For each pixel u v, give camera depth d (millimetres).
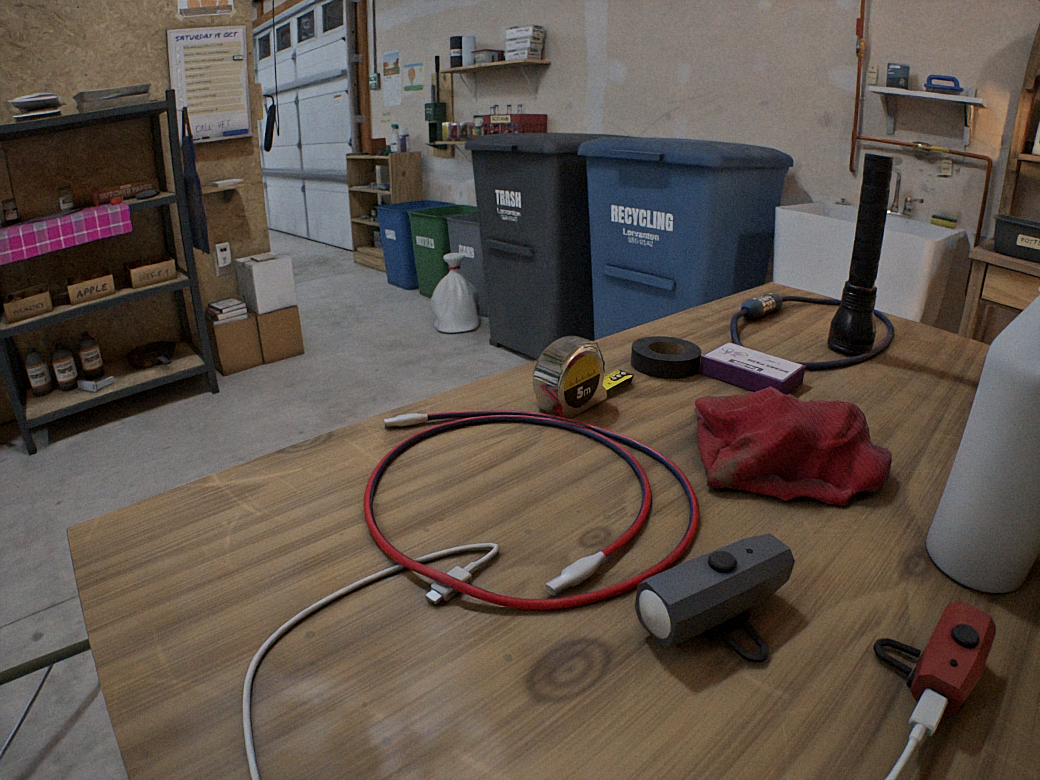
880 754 221
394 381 2727
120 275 2548
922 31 1727
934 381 589
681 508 397
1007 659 256
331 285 4320
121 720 236
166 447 2185
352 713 254
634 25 2654
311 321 3554
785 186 2395
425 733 246
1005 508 279
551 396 501
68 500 1837
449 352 3046
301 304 3894
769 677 268
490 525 383
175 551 352
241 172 2781
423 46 3899
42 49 1942
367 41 4395
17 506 1785
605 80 2905
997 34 1555
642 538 370
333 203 5426
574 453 463
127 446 2189
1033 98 1483
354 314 3656
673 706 257
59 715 1076
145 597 313
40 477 1962
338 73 4601
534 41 3028
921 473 425
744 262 2214
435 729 248
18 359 2316
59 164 2169
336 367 2887
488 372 2810
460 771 229
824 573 332
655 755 234
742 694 260
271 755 231
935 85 1701
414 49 3984
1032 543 280
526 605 312
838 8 1922
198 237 2337
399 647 292
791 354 654
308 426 2340
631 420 512
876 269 611
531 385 577
